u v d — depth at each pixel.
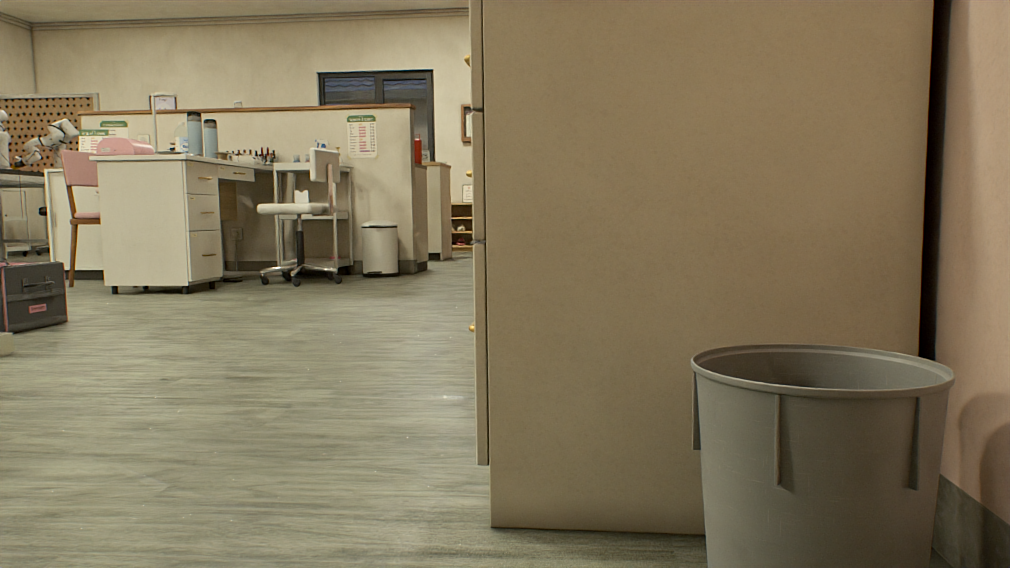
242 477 1.278
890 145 0.956
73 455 1.414
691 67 0.973
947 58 0.945
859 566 0.695
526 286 1.022
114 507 1.157
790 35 0.957
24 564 0.974
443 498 1.170
